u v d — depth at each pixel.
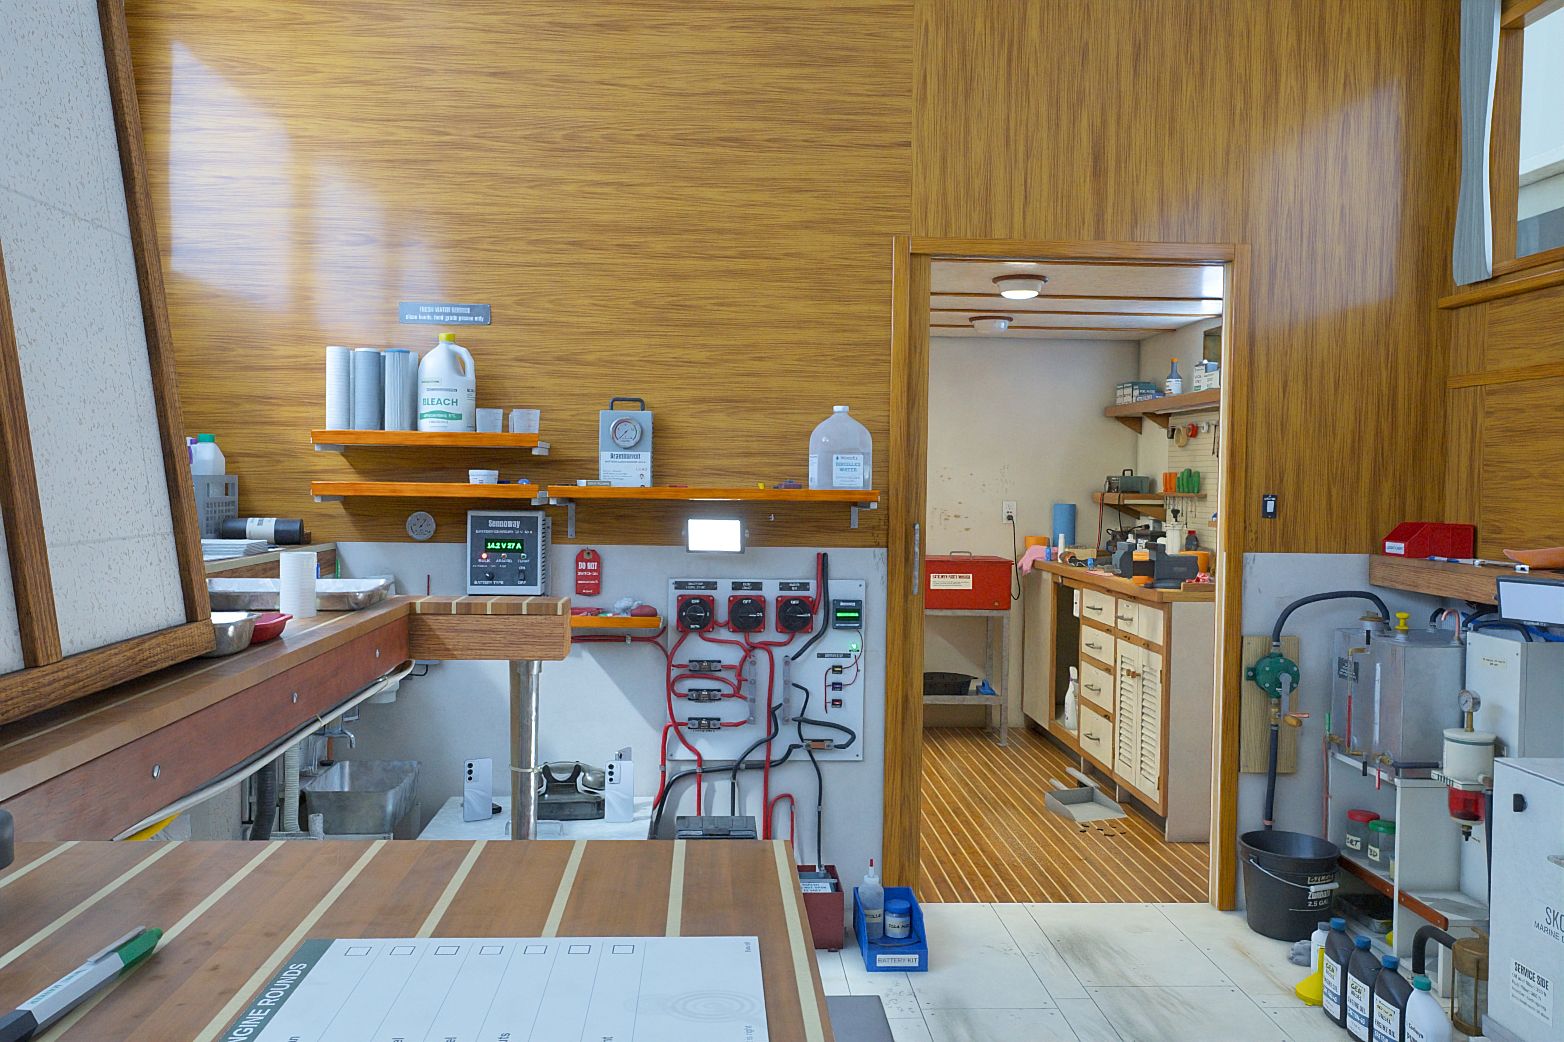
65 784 0.909
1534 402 3.291
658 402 3.554
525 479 3.362
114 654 1.101
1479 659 3.208
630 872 0.638
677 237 3.544
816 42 3.548
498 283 3.522
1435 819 3.273
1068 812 4.643
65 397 1.097
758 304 3.561
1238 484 3.634
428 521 3.518
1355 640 3.507
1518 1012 2.377
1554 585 2.764
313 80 3.481
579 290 3.534
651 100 3.529
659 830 3.589
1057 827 4.517
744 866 0.650
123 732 0.997
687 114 3.536
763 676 3.580
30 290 1.062
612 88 3.523
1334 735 3.558
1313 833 3.687
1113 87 3.594
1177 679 4.342
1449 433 3.664
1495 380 3.442
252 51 3.471
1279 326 3.639
